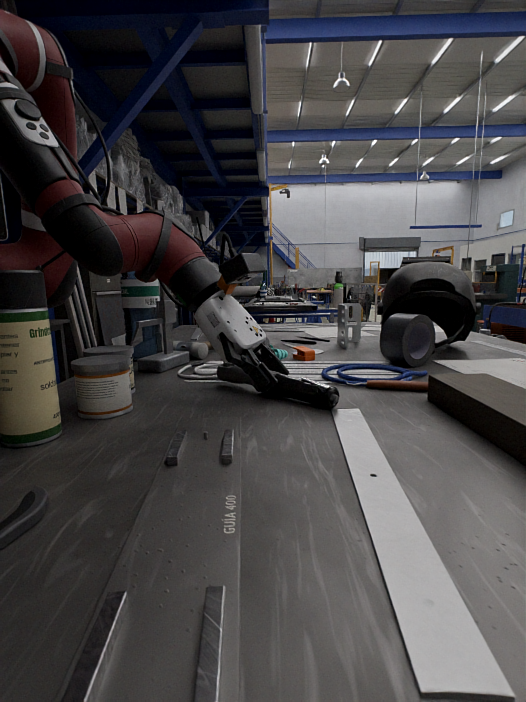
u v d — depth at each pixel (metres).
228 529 0.284
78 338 2.610
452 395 0.530
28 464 0.412
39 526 0.305
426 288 1.147
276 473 0.382
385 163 18.587
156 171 7.314
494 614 0.217
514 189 18.748
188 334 1.464
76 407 0.603
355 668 0.188
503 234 19.683
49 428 0.468
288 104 12.250
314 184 22.182
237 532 0.280
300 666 0.190
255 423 0.520
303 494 0.344
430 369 0.815
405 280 0.958
